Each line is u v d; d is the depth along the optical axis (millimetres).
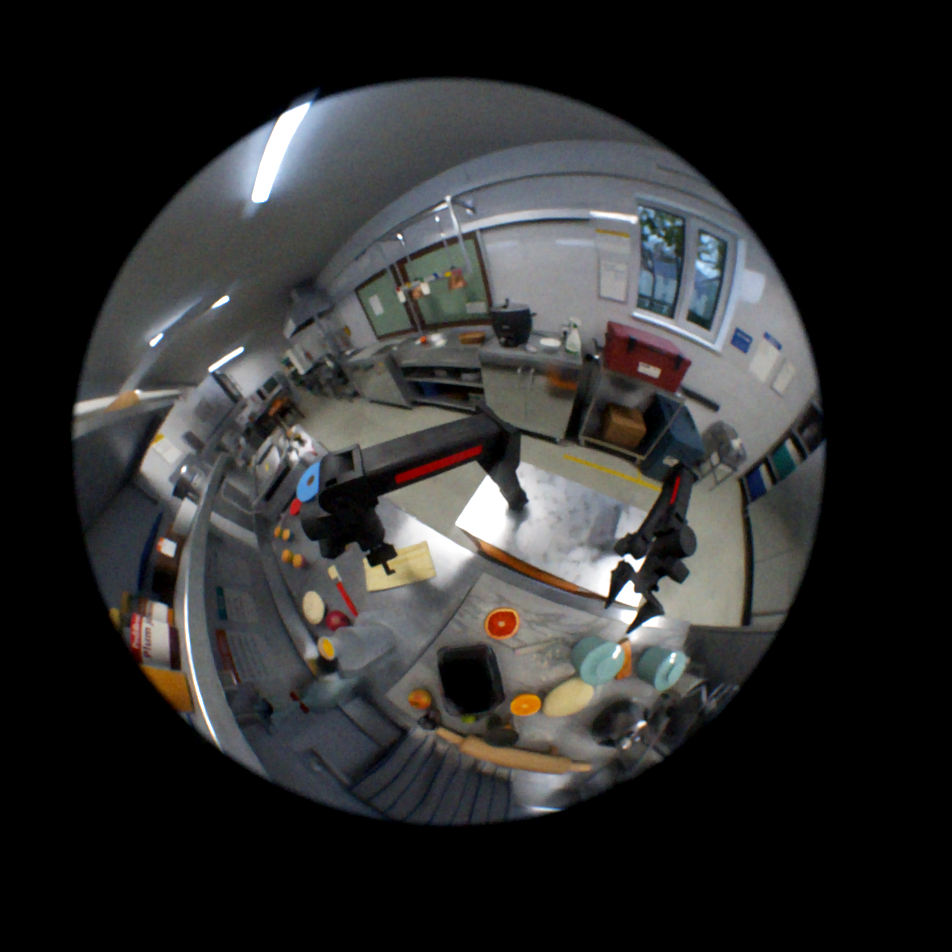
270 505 677
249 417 3877
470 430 240
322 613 361
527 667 203
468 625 318
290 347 4613
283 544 593
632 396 1172
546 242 641
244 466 951
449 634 310
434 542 508
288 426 4168
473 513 627
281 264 843
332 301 2128
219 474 286
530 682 170
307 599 390
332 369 2763
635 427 1016
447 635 309
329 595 436
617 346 708
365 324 2375
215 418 504
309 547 579
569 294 912
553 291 971
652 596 131
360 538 259
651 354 564
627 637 148
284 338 4204
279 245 522
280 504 733
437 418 2281
